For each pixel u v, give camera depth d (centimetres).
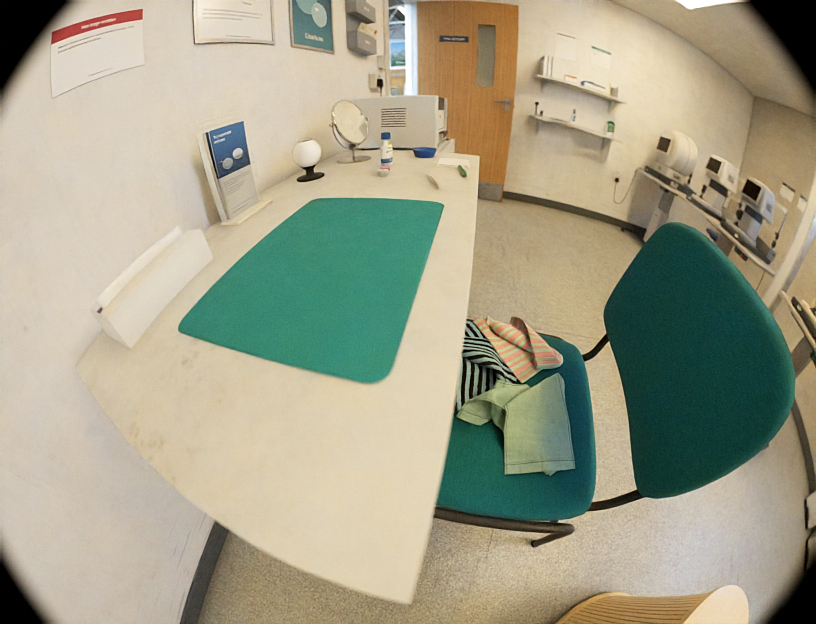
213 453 16.8
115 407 17.9
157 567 29.5
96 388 19.1
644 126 147.7
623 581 42.6
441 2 116.7
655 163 153.8
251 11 29.1
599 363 108.9
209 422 18.7
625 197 208.9
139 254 34.3
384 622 45.8
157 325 27.3
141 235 33.7
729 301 17.7
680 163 124.0
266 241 40.5
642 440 28.5
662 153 139.6
